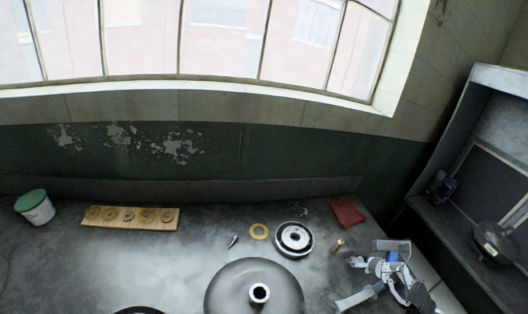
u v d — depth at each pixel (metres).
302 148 0.669
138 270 0.385
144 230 0.502
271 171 0.692
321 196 0.847
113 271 0.352
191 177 0.612
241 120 0.545
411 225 1.479
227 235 0.576
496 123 0.706
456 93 0.745
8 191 0.352
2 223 0.276
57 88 0.352
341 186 0.845
